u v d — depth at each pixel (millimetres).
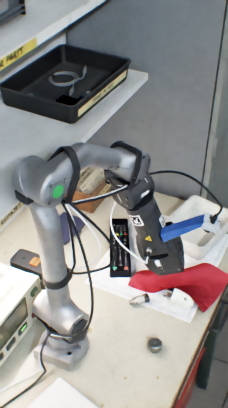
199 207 1490
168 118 1458
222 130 1489
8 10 888
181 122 1446
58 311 1054
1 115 1198
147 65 1391
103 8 1352
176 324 1212
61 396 1012
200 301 1242
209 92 1357
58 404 999
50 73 1354
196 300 1233
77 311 1067
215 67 1311
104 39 1403
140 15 1319
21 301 1118
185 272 1319
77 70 1368
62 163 847
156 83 1411
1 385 1091
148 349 1160
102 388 1087
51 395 1013
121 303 1259
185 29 1288
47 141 1116
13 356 1144
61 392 1018
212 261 1363
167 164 1551
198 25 1268
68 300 1056
